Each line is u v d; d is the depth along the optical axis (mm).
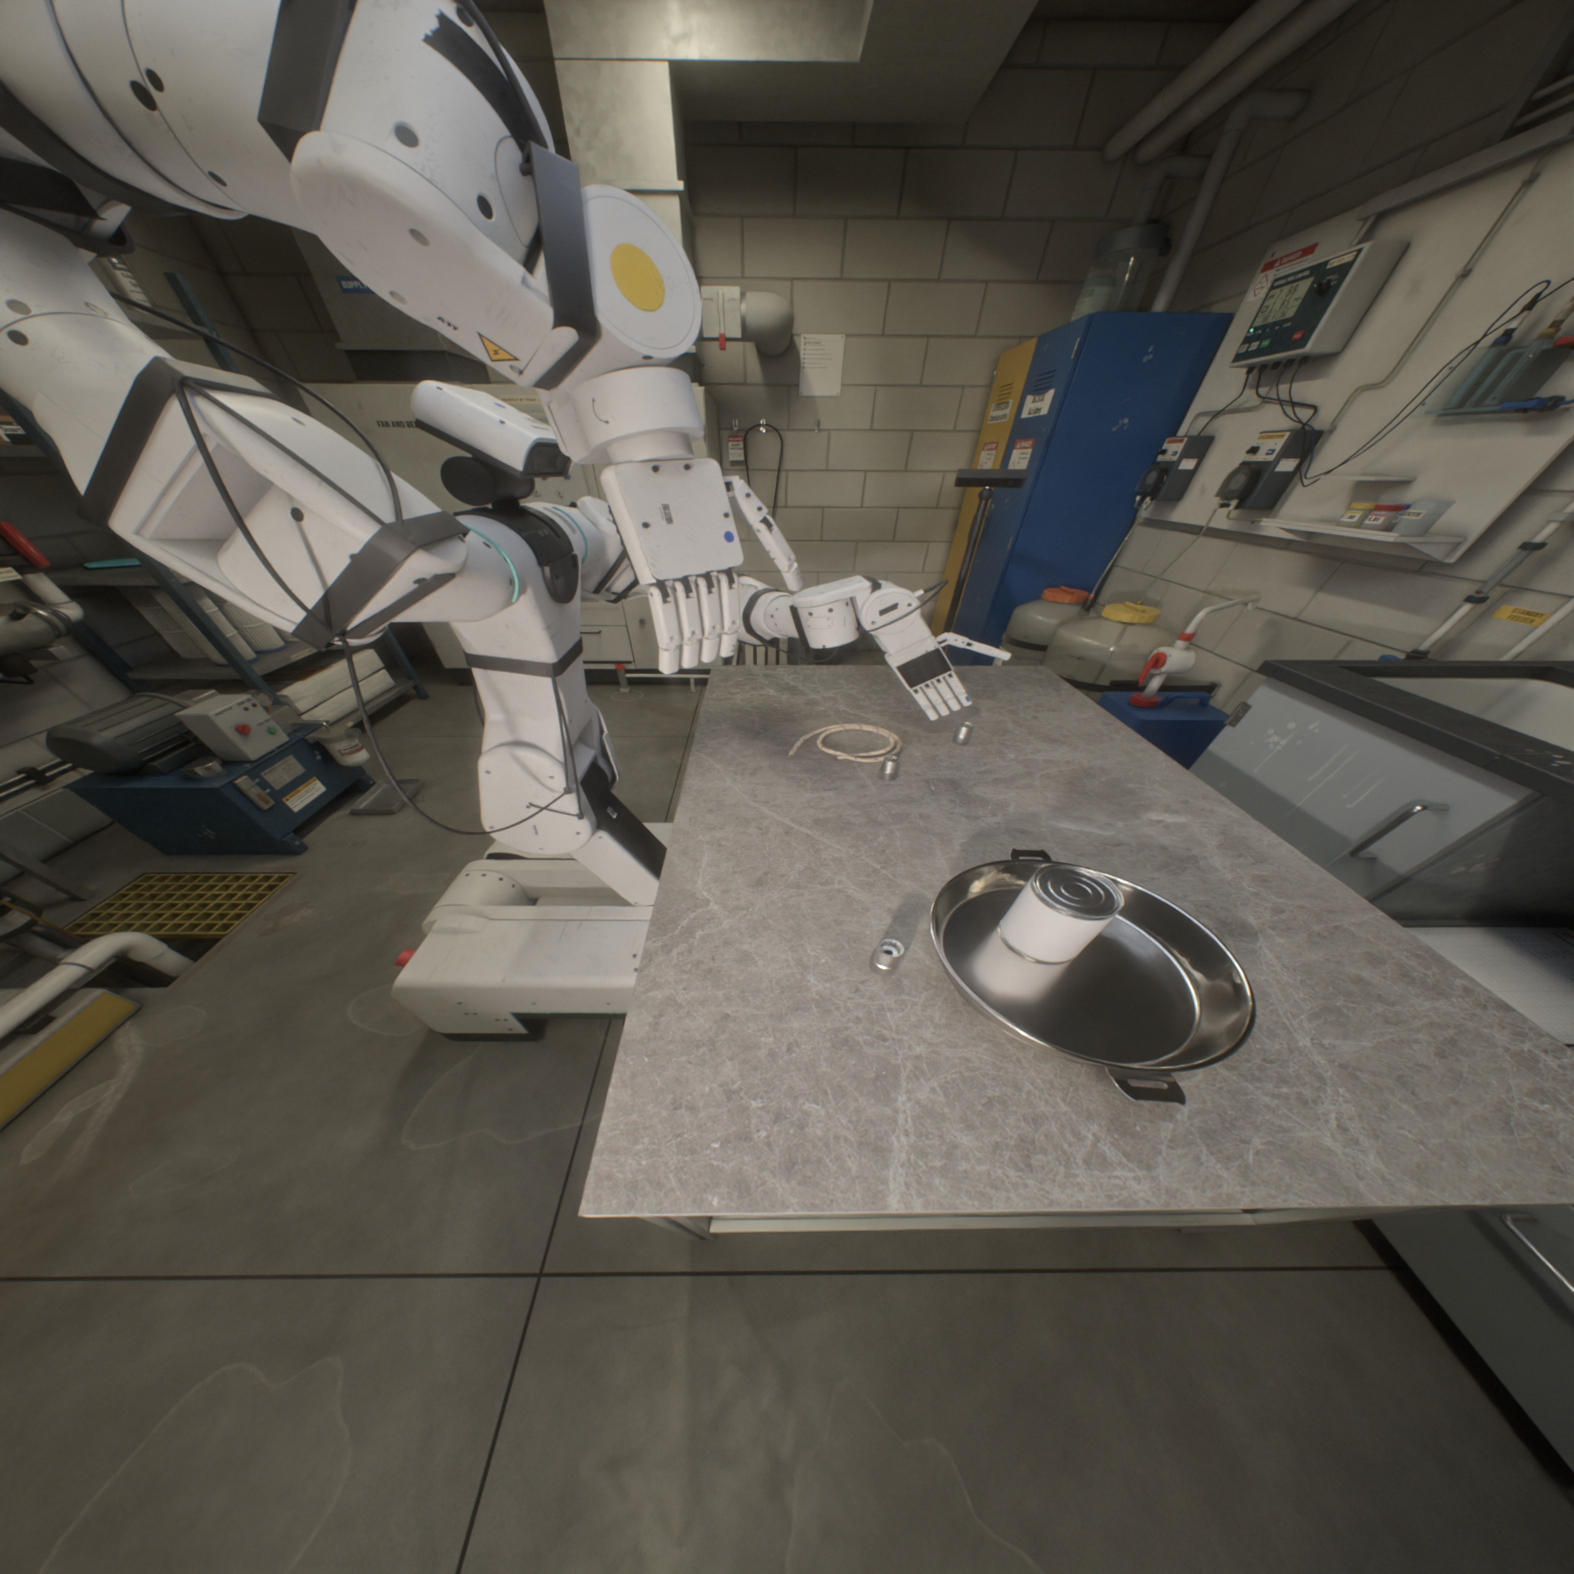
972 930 576
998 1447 663
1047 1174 382
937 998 507
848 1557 596
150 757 1413
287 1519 615
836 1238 840
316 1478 640
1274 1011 497
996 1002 500
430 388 426
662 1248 828
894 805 791
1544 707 923
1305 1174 383
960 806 790
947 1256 822
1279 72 1552
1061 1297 782
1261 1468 650
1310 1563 594
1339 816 836
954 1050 463
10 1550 596
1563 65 996
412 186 205
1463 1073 448
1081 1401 696
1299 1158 392
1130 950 554
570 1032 1139
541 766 676
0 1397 693
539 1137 962
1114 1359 728
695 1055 457
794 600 734
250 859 1622
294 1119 986
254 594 357
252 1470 644
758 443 2571
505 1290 785
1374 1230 852
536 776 690
